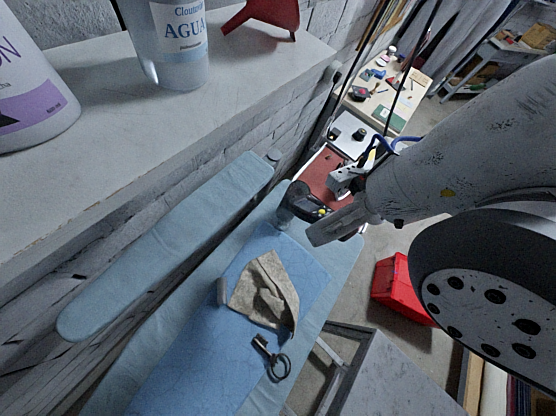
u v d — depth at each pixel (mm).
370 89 1332
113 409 422
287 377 512
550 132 120
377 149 284
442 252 123
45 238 129
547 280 89
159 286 966
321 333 1413
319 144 1028
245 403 473
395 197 218
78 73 192
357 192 300
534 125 123
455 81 3302
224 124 207
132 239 542
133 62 215
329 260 681
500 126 135
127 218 473
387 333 1513
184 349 491
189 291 549
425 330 1588
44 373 622
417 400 539
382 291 1491
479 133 145
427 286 129
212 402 460
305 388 1254
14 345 442
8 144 139
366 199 296
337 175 291
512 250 99
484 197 169
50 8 192
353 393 514
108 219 425
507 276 97
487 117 142
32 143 147
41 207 135
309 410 1211
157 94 202
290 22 260
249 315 550
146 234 435
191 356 489
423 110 3152
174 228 453
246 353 515
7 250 120
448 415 540
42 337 500
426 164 185
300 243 685
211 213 488
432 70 1688
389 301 1470
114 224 450
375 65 1508
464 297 112
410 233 1992
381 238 1888
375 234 1893
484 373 1313
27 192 137
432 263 127
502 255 101
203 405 455
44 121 145
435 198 192
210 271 583
